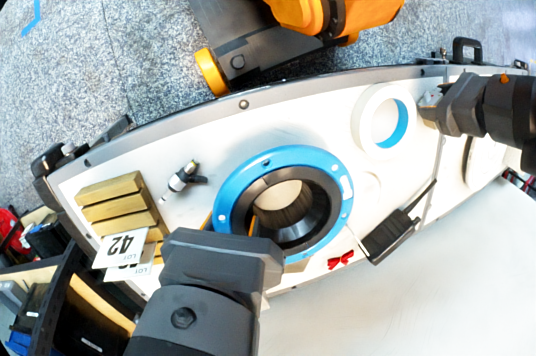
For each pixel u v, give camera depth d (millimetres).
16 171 642
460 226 503
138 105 763
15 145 587
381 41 862
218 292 138
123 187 225
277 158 212
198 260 166
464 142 386
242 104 251
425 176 393
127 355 74
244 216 235
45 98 581
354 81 262
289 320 432
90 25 526
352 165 327
